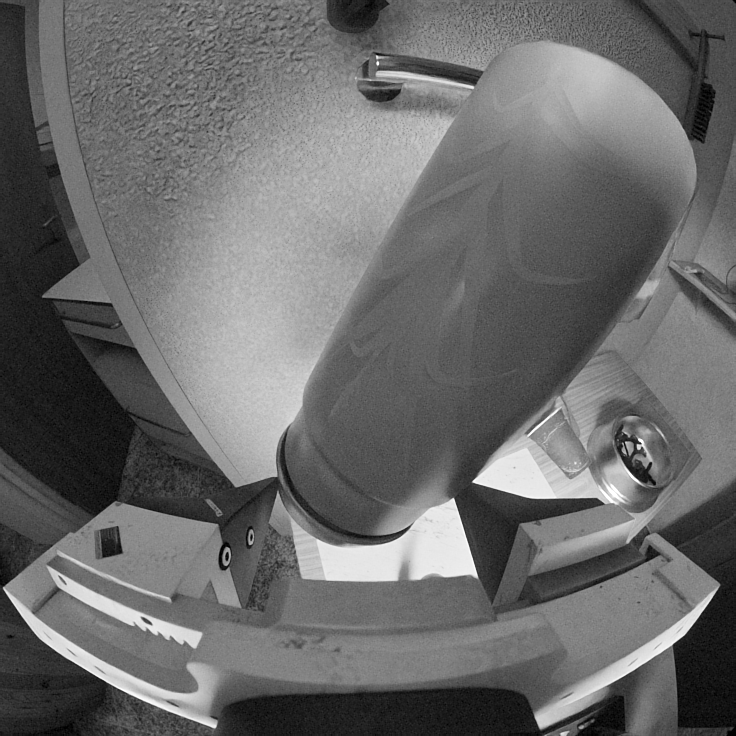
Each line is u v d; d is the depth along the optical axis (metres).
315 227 0.287
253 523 0.093
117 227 0.217
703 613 0.284
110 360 0.716
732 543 0.282
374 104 0.212
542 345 0.057
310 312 0.359
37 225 0.607
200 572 0.054
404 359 0.069
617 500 0.365
